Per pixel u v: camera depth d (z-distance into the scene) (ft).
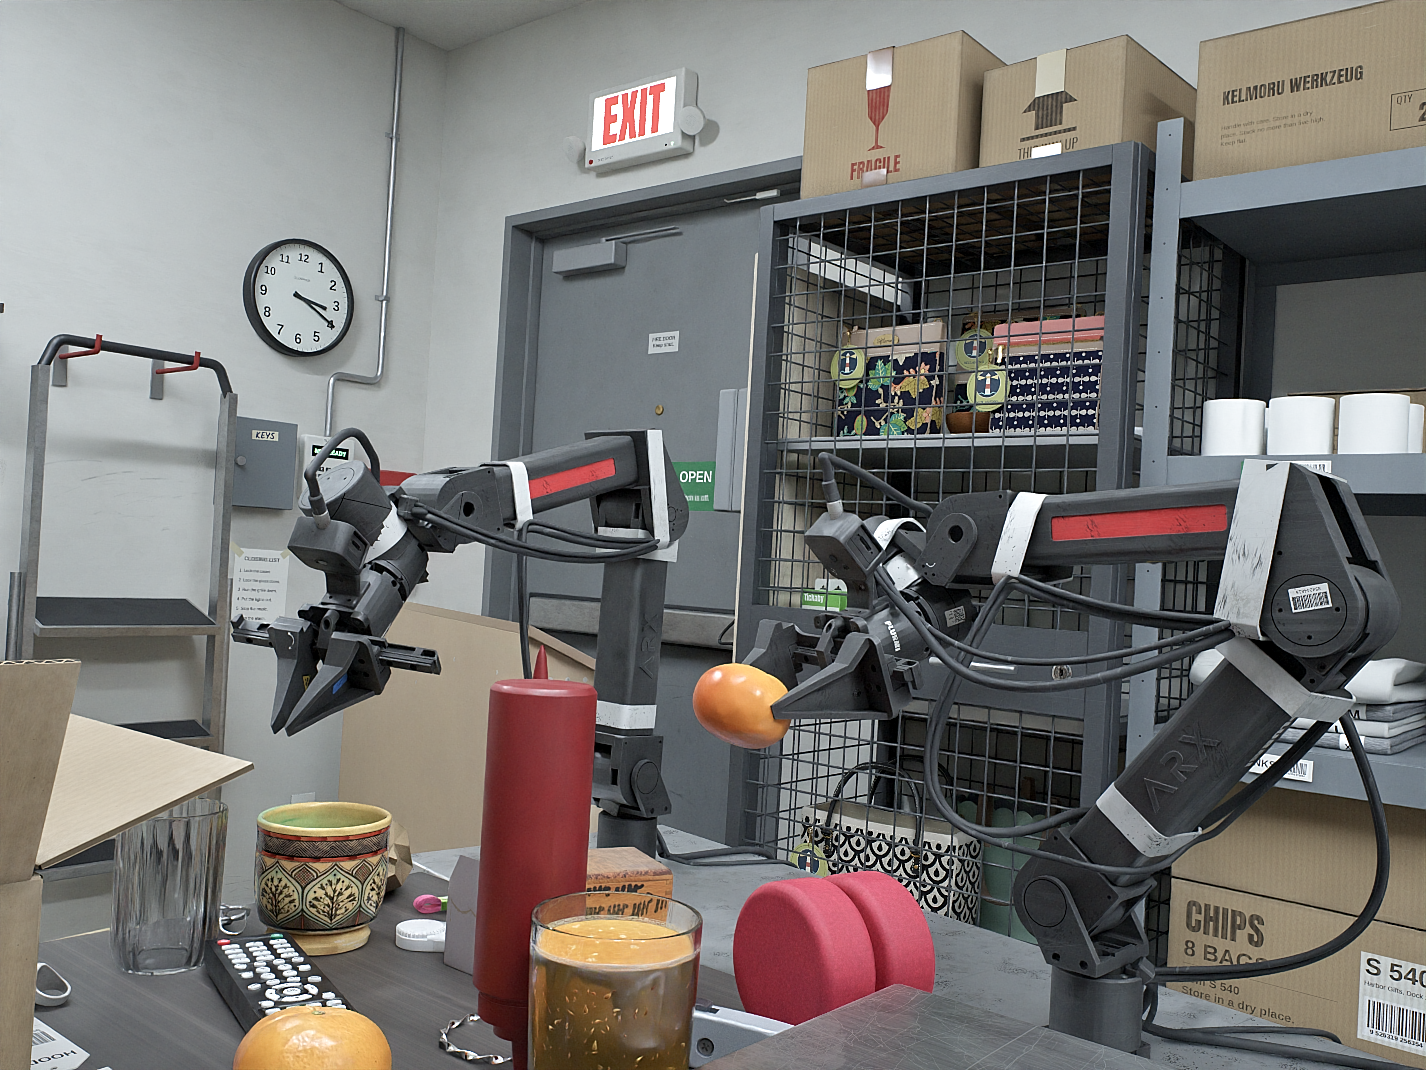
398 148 11.304
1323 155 5.433
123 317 9.459
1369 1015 5.152
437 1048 2.259
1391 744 5.205
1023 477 7.702
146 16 9.522
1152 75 6.205
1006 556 2.882
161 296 9.678
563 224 10.806
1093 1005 2.720
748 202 9.690
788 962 2.303
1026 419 6.443
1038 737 7.486
